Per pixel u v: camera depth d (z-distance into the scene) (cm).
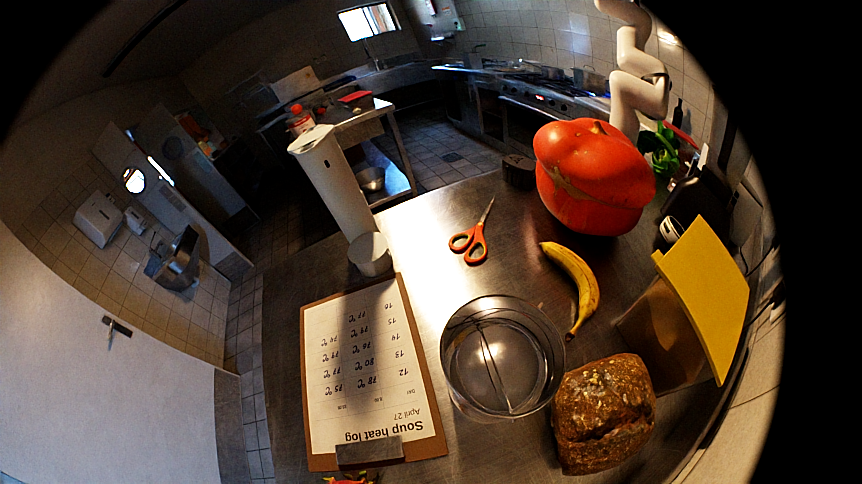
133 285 110.0
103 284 84.4
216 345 178.6
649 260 24.8
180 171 178.9
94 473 33.7
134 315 106.3
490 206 43.1
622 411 14.6
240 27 130.9
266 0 86.3
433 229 45.6
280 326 47.4
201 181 200.8
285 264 56.7
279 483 31.8
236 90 230.3
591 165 19.9
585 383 19.3
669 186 20.4
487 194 45.6
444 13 122.2
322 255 53.1
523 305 20.8
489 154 192.2
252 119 286.0
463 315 22.9
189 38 81.5
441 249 42.7
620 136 17.1
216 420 122.1
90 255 74.6
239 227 269.9
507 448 24.7
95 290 77.5
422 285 40.5
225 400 137.9
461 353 28.2
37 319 27.4
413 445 28.9
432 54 221.3
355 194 38.0
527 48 91.9
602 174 18.9
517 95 107.9
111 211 84.4
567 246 33.6
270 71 223.6
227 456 114.9
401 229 48.6
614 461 13.5
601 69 47.8
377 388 34.4
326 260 51.8
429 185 193.3
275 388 40.9
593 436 16.1
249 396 153.2
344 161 33.3
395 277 42.7
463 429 28.0
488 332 27.4
